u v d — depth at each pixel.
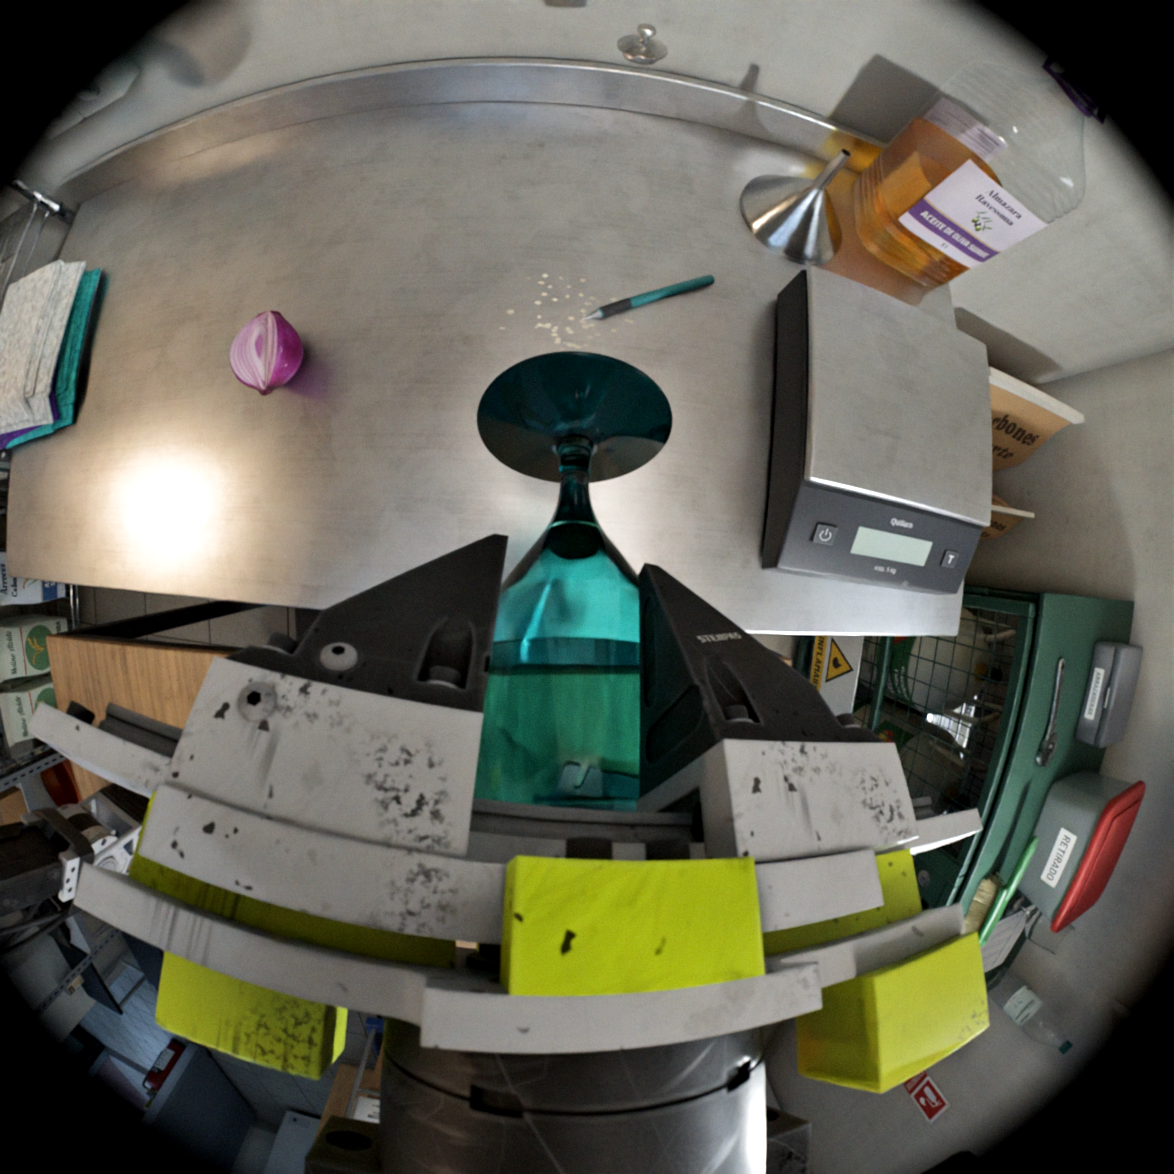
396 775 0.053
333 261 0.365
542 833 0.067
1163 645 0.483
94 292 0.325
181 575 0.376
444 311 0.381
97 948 0.783
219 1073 1.330
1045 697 0.544
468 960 0.053
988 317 0.635
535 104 0.363
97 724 0.376
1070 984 0.442
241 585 0.384
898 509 0.366
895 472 0.350
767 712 0.080
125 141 0.250
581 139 0.373
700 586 0.420
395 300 0.375
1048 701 0.546
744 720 0.076
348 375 0.378
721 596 0.422
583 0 0.226
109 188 0.304
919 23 0.159
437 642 0.078
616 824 0.072
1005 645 0.965
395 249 0.370
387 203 0.363
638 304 0.387
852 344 0.338
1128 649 0.486
